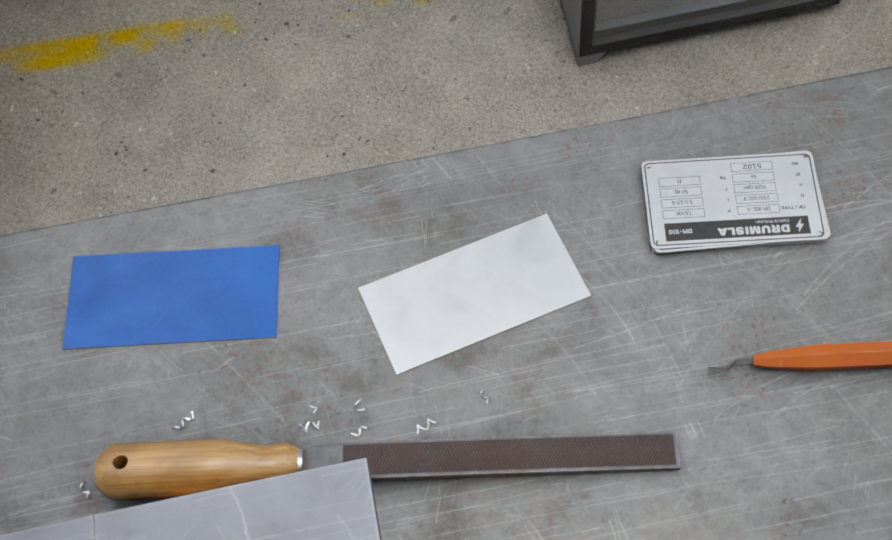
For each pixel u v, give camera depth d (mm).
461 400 723
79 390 736
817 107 803
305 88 1864
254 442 717
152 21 1930
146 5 1945
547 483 699
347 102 1850
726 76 1843
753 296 746
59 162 1822
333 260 768
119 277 767
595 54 1846
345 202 786
